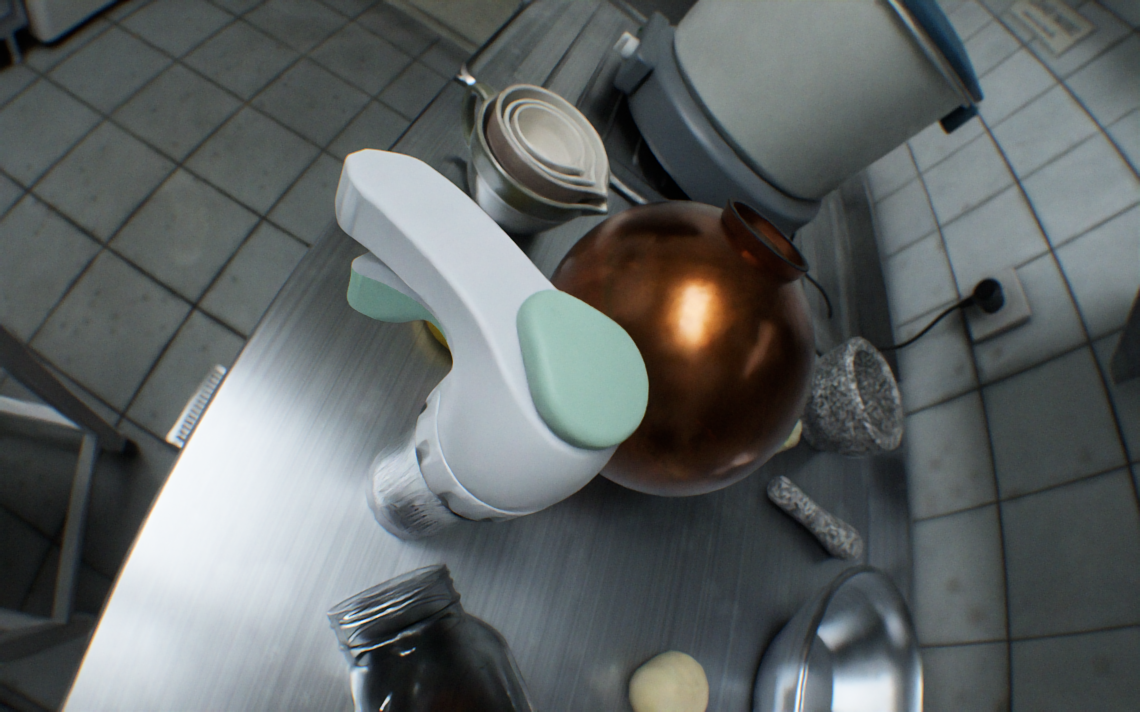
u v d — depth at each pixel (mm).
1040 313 471
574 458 131
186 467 230
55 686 560
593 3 683
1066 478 373
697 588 387
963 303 544
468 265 135
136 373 863
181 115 1092
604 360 129
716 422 258
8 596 565
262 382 271
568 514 352
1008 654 345
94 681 161
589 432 122
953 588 433
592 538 355
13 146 788
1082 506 345
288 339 289
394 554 279
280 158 1228
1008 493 427
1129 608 265
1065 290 448
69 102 903
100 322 842
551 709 289
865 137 461
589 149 389
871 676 414
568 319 129
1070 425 390
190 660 195
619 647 332
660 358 253
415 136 401
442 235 137
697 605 381
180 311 960
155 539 207
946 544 467
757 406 260
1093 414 370
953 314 596
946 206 679
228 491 239
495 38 506
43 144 840
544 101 387
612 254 279
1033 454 418
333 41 1468
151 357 892
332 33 1478
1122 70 429
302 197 1229
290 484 261
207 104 1146
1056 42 546
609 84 605
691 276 257
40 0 758
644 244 273
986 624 380
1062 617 316
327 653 236
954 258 630
